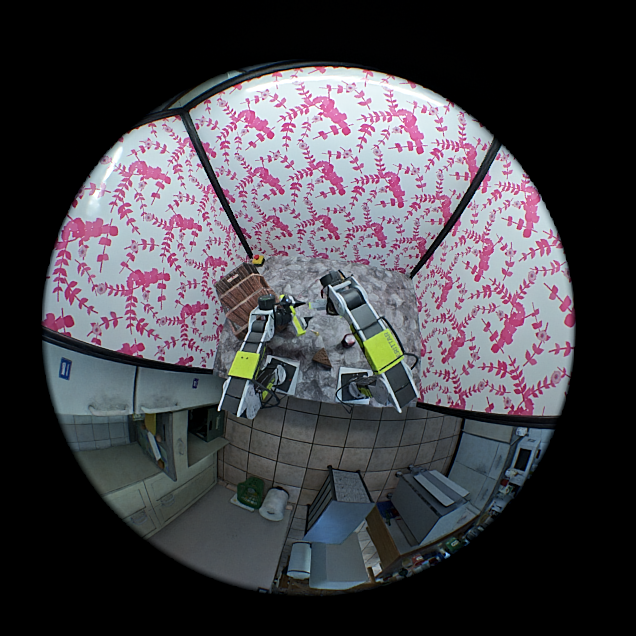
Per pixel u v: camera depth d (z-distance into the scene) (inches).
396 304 31.74
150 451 15.31
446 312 20.18
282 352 29.91
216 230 22.43
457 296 17.02
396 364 10.20
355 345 29.45
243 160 12.34
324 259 36.84
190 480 22.00
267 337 16.97
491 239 7.12
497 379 7.23
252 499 33.62
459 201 9.97
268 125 6.65
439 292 22.35
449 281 18.97
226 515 19.22
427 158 6.71
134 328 10.34
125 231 5.42
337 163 13.04
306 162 13.51
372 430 46.62
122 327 8.36
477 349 11.91
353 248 31.37
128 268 7.83
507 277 6.02
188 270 18.91
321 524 18.35
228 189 17.85
